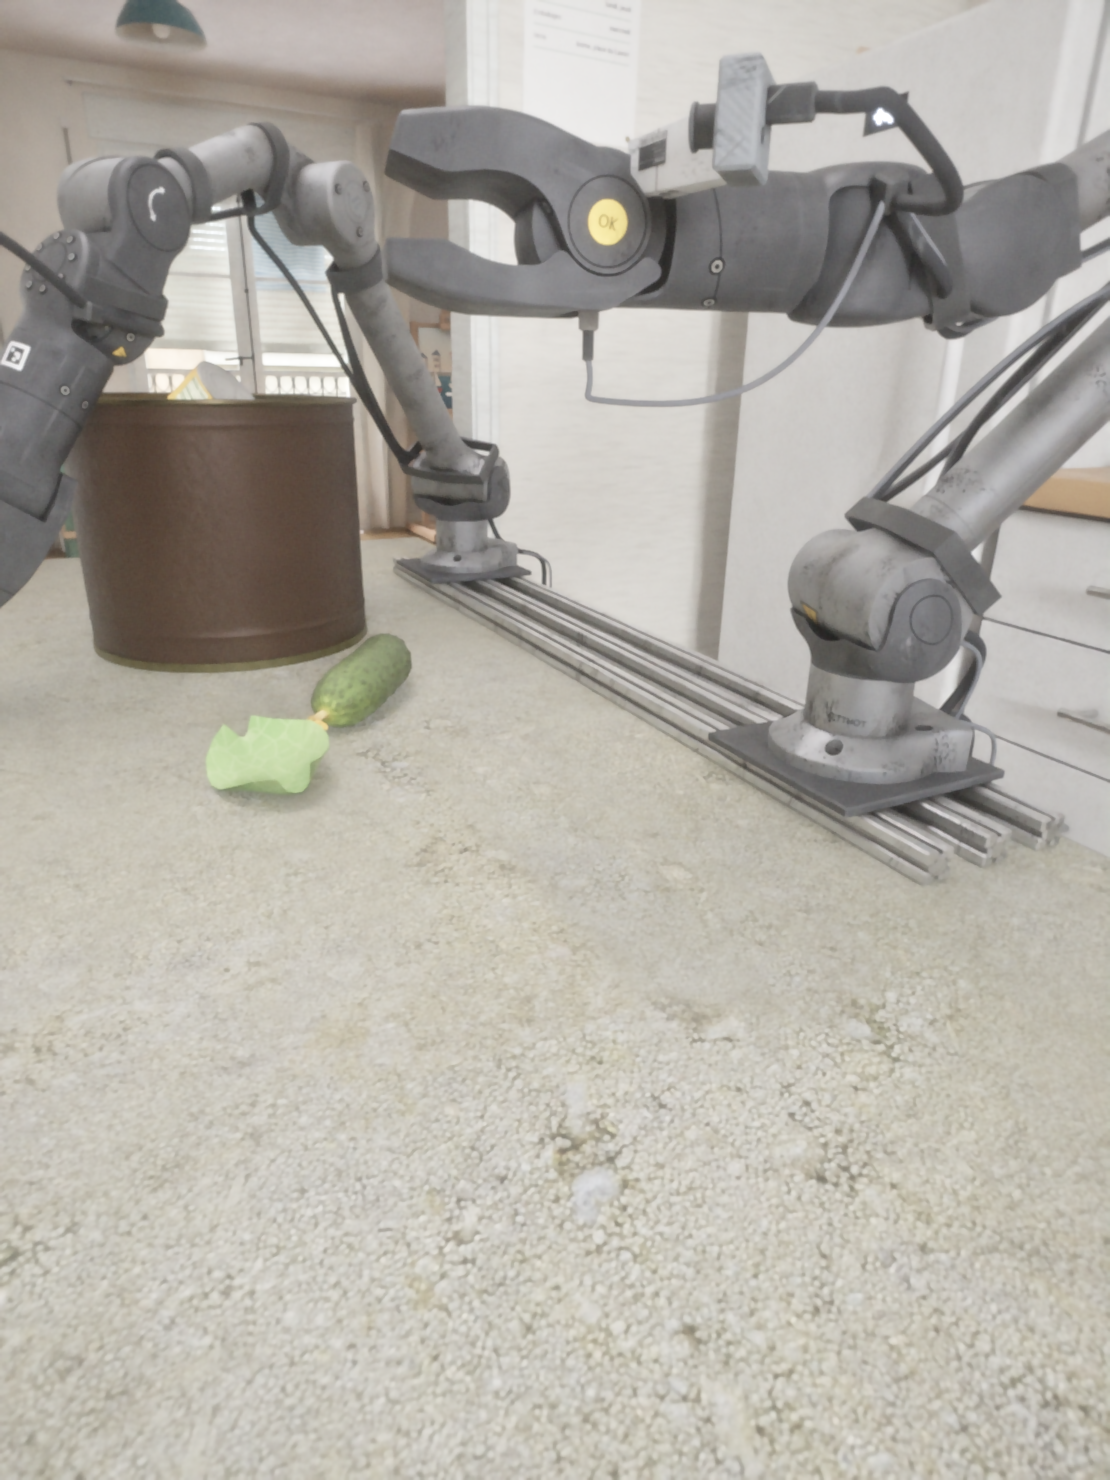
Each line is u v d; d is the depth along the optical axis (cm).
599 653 86.3
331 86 514.1
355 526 88.7
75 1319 25.8
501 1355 25.0
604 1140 32.2
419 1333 25.6
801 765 56.6
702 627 198.6
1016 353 56.2
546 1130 32.6
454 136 39.6
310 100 530.0
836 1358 25.1
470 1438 23.1
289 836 52.9
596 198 41.2
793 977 41.2
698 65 157.1
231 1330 25.6
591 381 48.8
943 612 50.4
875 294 46.2
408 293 46.2
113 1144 31.6
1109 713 109.7
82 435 75.8
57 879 48.0
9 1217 28.8
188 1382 24.2
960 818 52.0
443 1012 38.5
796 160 141.6
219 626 80.1
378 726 69.7
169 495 75.6
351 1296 26.6
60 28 434.4
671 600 192.6
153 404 72.5
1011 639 120.2
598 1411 23.7
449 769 62.3
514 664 85.3
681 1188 30.3
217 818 54.8
